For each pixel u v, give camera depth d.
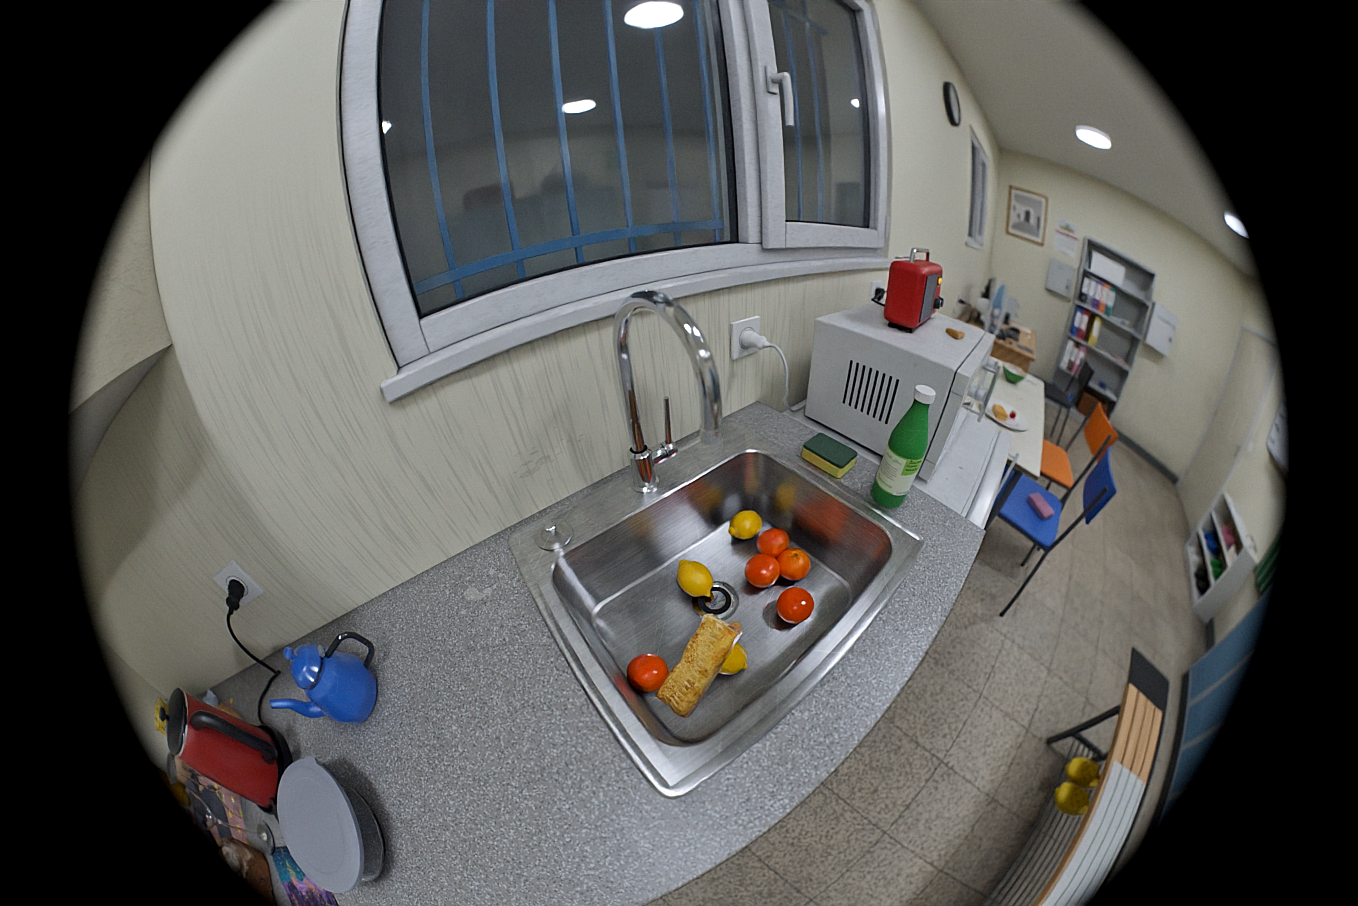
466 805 0.213
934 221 1.099
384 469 0.392
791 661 0.508
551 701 0.340
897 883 0.329
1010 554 1.253
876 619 0.389
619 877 0.166
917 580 0.422
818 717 0.304
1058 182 1.245
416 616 0.425
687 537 0.708
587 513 0.592
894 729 0.820
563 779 0.261
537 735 0.303
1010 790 0.426
